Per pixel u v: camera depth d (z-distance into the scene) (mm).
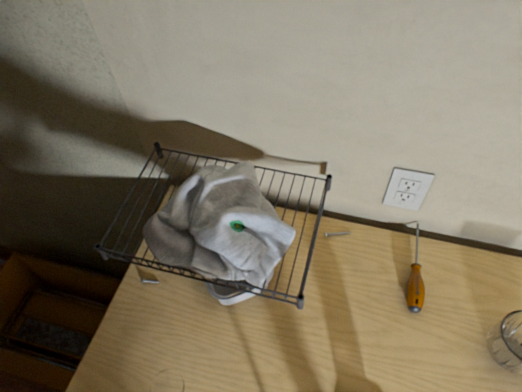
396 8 514
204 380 712
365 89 625
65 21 681
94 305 1679
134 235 1326
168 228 719
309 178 837
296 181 858
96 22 665
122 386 713
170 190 958
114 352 747
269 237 696
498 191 719
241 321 769
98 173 1064
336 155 760
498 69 541
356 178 797
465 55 538
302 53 604
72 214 1329
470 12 493
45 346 1535
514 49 514
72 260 1724
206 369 722
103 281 1490
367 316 763
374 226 910
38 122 949
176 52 669
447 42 531
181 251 698
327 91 648
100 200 1189
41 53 760
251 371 717
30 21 703
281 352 733
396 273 809
